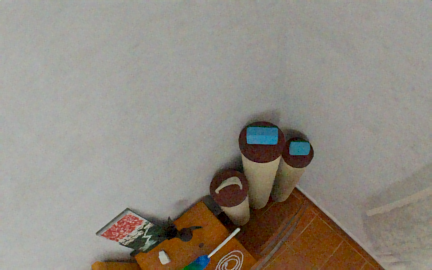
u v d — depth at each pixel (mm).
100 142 361
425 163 332
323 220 1187
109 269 577
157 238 740
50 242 364
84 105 287
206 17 347
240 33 438
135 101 370
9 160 190
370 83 418
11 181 205
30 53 151
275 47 569
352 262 929
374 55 350
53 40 173
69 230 413
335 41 434
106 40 246
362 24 320
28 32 128
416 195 345
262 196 1036
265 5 417
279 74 694
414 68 255
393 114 394
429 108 260
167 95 420
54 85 219
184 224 824
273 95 766
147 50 315
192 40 367
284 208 1309
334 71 514
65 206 364
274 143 646
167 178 624
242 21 413
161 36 315
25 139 212
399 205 434
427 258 281
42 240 333
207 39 390
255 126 643
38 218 300
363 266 875
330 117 661
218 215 1327
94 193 425
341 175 800
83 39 214
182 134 541
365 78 424
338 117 623
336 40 429
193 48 383
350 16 334
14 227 230
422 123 302
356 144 611
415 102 300
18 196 230
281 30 530
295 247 1122
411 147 373
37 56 165
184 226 818
